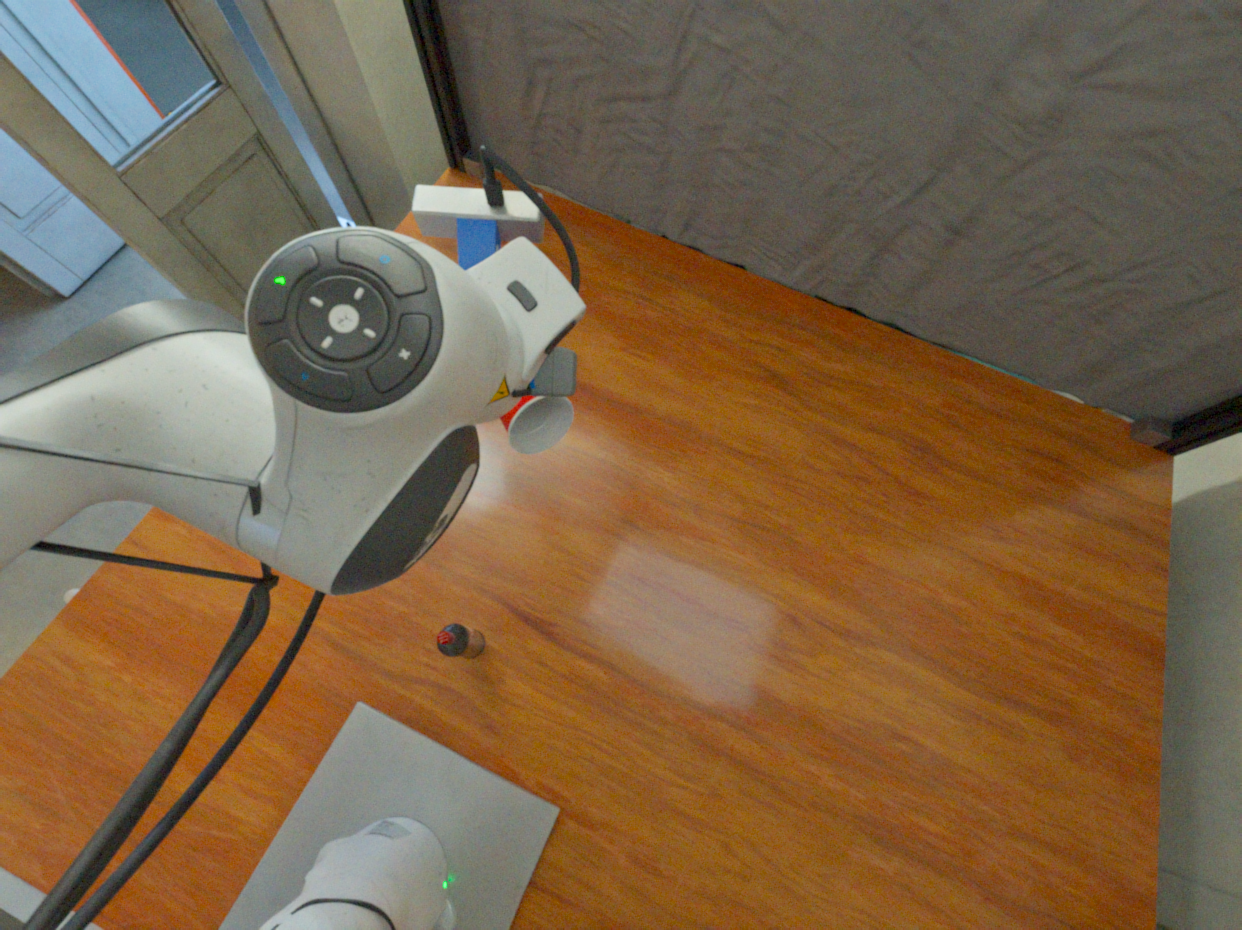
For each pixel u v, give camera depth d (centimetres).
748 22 68.8
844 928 64.8
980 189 73.7
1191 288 72.9
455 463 24.9
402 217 147.1
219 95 113.1
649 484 85.2
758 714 73.2
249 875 63.3
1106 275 76.2
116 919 61.1
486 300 24.3
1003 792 71.5
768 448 88.9
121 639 72.0
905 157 74.4
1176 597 97.0
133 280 178.9
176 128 108.3
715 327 97.7
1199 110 58.3
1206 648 89.1
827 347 97.6
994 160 70.1
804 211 87.8
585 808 67.8
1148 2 53.2
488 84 93.4
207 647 72.2
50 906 17.0
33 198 157.5
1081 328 85.0
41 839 63.5
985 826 69.9
